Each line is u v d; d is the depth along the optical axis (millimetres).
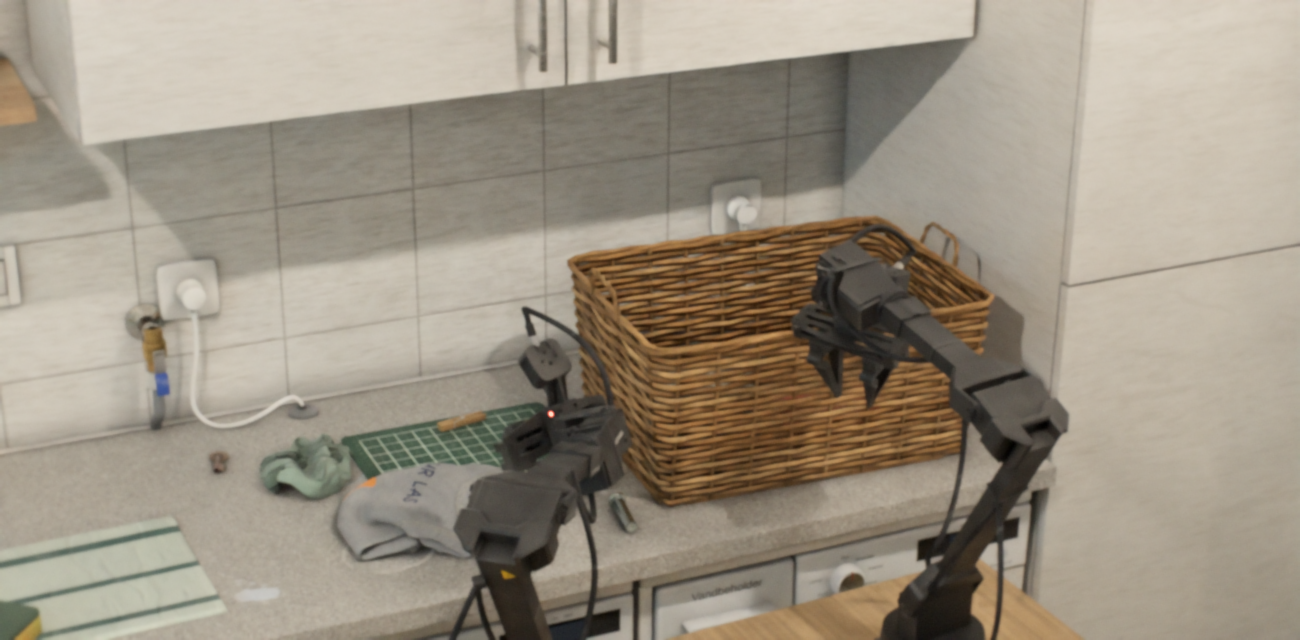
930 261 2929
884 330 2531
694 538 2642
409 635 2537
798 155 3217
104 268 2816
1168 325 2851
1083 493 2899
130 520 2670
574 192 3077
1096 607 2994
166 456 2839
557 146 3037
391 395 3025
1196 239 2814
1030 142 2775
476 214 3022
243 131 2828
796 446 2872
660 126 3096
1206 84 2722
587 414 2344
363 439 2886
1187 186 2773
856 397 2749
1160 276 2811
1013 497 2302
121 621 2437
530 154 3023
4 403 2826
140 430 2912
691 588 2691
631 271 2938
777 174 3214
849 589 2776
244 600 2491
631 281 2943
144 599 2484
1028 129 2775
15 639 2355
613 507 2708
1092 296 2773
